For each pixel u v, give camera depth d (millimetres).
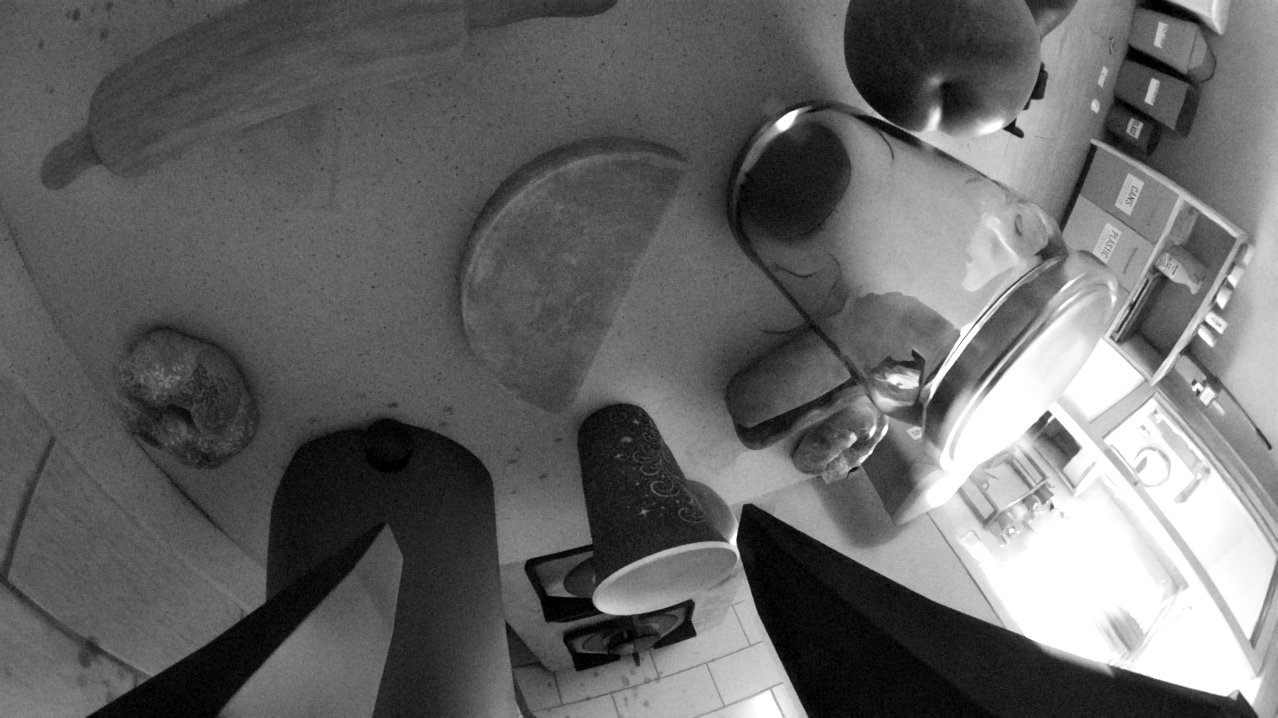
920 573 1008
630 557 208
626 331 257
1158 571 2603
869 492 1189
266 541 261
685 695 796
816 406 291
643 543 212
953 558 1034
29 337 86
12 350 73
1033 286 99
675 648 870
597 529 236
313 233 161
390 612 65
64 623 72
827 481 1178
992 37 119
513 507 327
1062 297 95
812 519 1126
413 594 179
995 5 114
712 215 227
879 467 992
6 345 69
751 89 190
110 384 143
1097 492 3301
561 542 383
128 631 116
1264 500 1041
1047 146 1499
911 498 888
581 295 196
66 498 101
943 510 3242
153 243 125
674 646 873
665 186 179
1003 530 2949
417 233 181
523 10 120
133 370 130
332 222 162
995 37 118
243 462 213
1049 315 98
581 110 173
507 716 177
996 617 903
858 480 1218
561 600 510
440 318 211
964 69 131
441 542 209
